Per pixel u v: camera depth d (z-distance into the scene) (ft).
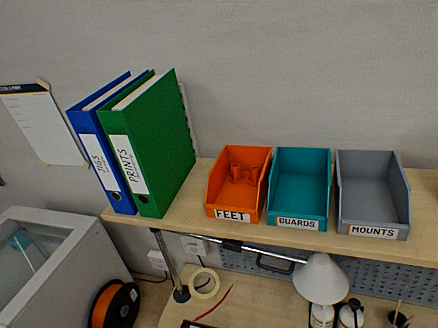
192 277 3.367
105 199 3.491
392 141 2.003
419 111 1.834
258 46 1.894
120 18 2.063
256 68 1.986
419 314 2.850
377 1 1.566
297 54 1.851
